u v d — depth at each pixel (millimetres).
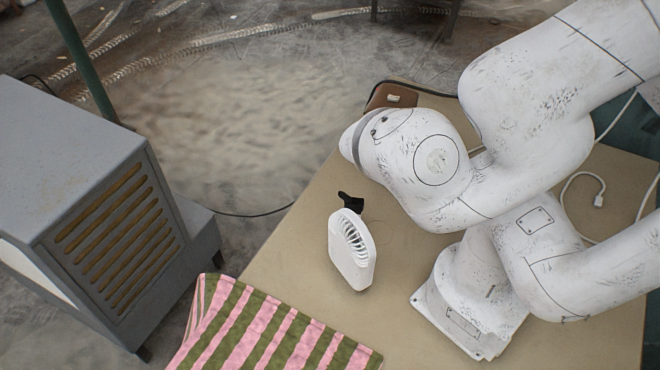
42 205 943
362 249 634
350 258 641
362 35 2768
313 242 756
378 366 624
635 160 890
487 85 343
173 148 2133
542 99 331
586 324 672
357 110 2323
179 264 1415
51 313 1601
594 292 384
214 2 2989
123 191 1074
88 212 1006
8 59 2551
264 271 720
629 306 692
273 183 2002
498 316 599
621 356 643
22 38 2686
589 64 316
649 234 346
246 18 2869
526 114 337
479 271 556
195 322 718
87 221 1008
